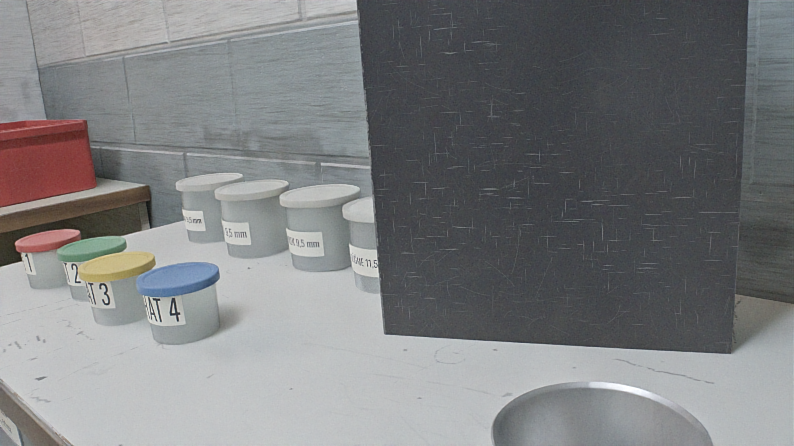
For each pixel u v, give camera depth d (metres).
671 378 0.460
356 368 0.515
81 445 0.428
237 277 0.768
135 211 1.406
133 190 1.352
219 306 0.676
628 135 0.471
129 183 1.419
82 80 1.508
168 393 0.495
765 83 0.552
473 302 0.541
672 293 0.489
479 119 0.502
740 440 0.380
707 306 0.484
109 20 1.349
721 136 0.452
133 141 1.394
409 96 0.514
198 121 1.194
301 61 0.960
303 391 0.484
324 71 0.931
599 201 0.489
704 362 0.479
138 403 0.482
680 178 0.467
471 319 0.546
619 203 0.485
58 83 1.621
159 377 0.522
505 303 0.533
